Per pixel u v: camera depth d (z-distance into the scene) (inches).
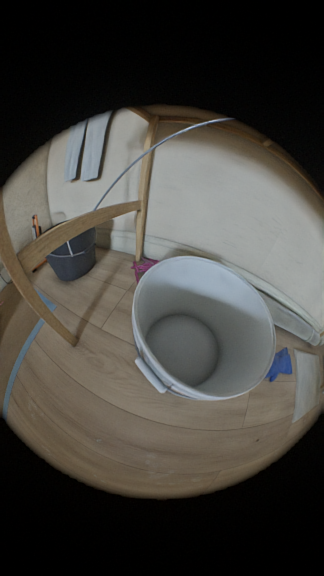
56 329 8.66
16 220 10.49
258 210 11.13
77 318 14.51
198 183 12.11
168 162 10.39
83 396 8.76
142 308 9.26
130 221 20.64
